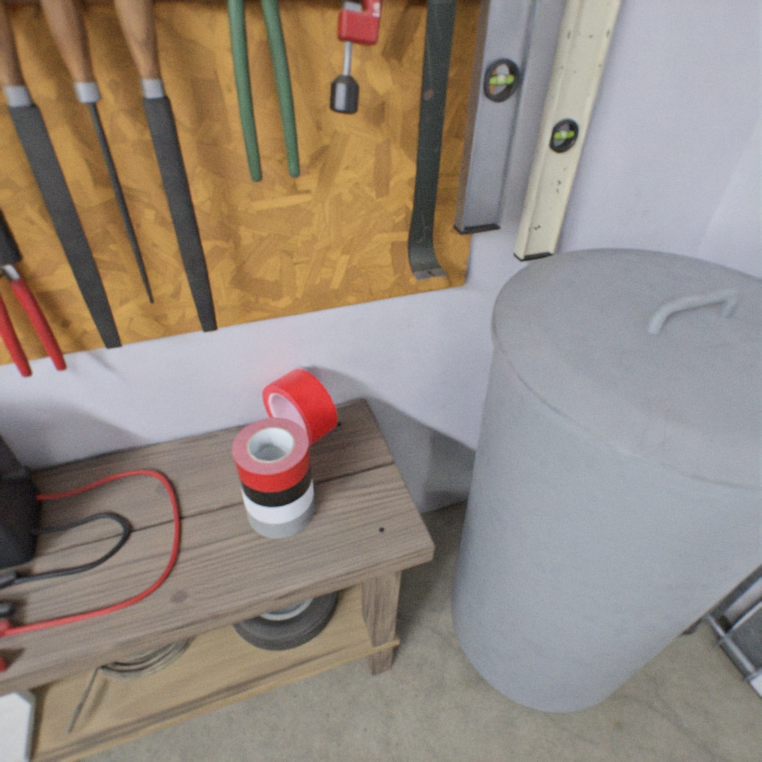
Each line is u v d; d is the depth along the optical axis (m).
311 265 0.698
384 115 0.604
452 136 0.648
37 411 0.715
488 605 0.815
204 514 0.716
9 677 0.561
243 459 0.616
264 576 0.653
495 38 0.542
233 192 0.603
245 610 0.634
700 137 0.792
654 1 0.635
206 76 0.522
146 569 0.655
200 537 0.690
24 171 0.522
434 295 0.817
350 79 0.510
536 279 0.650
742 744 0.904
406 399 0.954
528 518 0.621
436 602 1.075
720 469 0.441
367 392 0.908
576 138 0.680
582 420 0.482
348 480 0.765
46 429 0.739
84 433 0.765
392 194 0.671
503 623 0.798
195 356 0.743
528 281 0.650
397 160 0.644
